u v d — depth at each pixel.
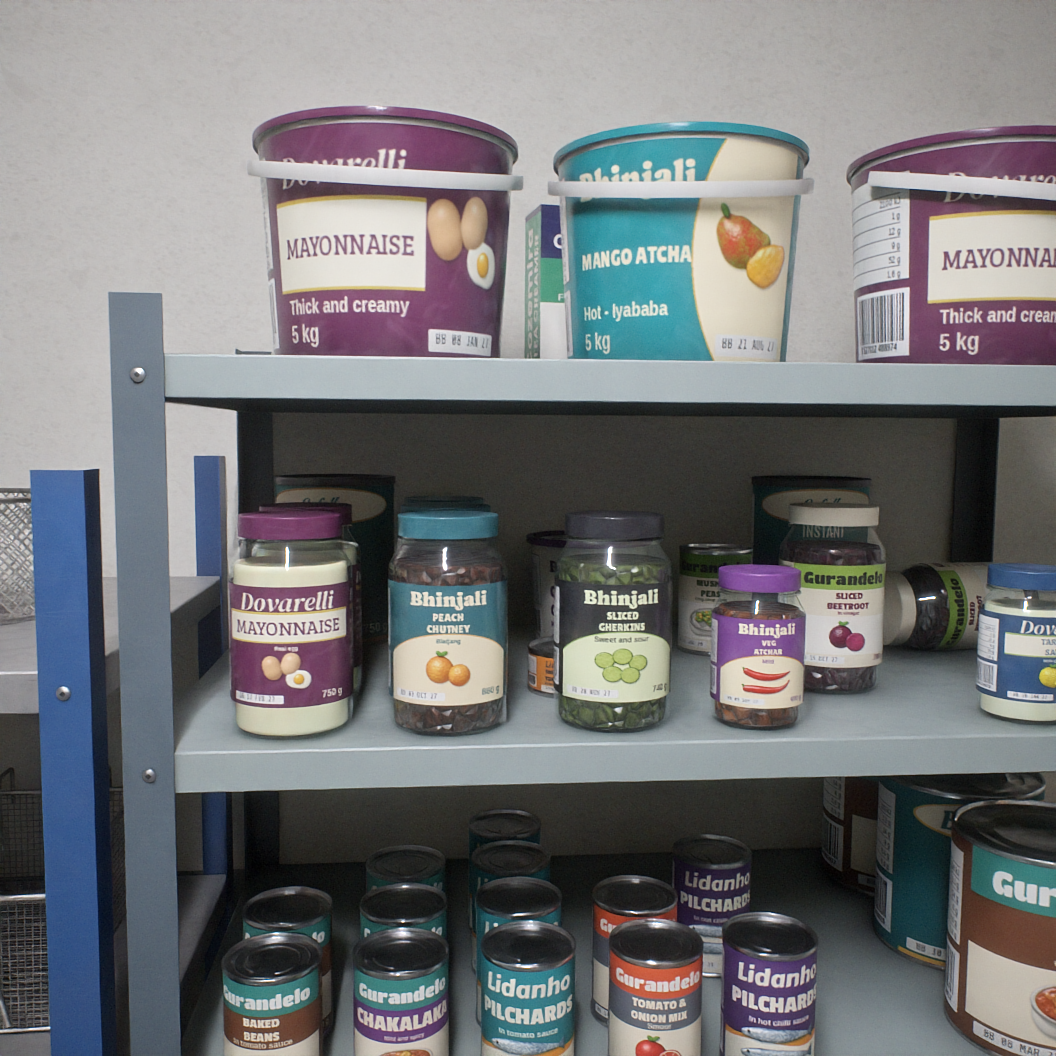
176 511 1.215
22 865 1.161
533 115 1.211
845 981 0.992
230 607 0.775
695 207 0.838
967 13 1.248
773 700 0.793
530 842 1.037
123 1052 0.888
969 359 0.869
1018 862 0.848
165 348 1.197
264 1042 0.781
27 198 1.168
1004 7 1.251
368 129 0.796
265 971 0.793
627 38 1.213
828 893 1.183
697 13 1.218
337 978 0.991
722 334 0.856
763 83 1.233
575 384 0.740
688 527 1.275
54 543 0.714
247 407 1.199
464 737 0.779
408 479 1.237
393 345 0.822
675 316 0.852
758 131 0.835
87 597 0.719
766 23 1.227
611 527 0.778
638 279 0.856
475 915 0.993
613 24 1.210
